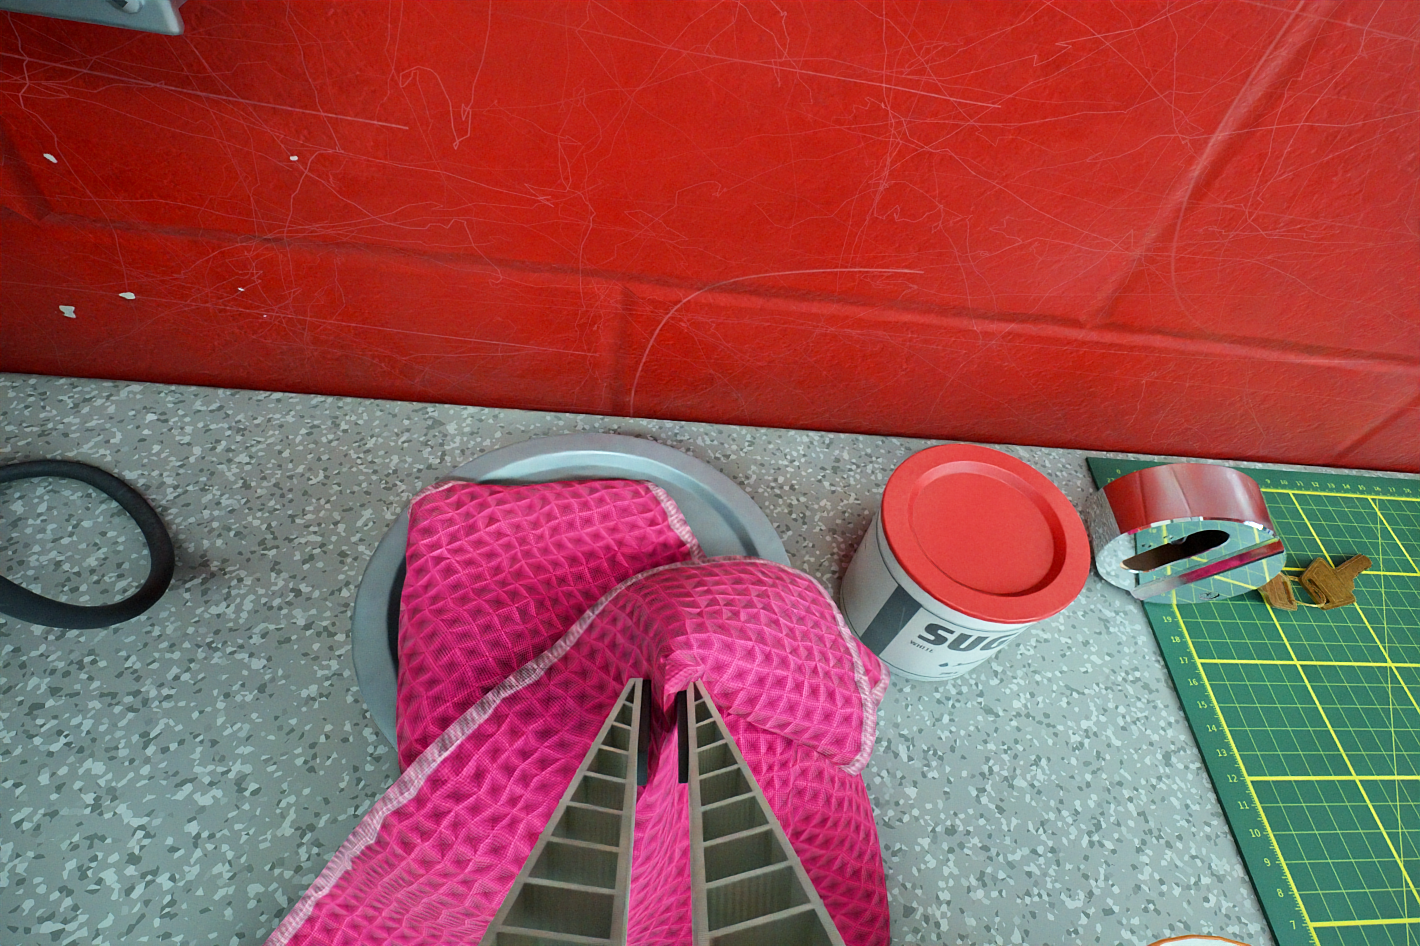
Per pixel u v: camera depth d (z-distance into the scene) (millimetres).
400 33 239
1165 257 329
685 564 234
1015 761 311
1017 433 424
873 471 396
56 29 233
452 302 328
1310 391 408
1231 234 320
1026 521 301
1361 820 319
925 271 328
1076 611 363
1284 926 287
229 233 294
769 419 403
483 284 321
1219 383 399
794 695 204
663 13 239
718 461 382
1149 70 262
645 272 320
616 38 244
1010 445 426
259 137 264
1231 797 315
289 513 323
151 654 278
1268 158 292
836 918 241
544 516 249
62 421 331
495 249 307
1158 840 301
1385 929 293
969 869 281
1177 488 333
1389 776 335
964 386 390
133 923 230
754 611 214
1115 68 261
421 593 222
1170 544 354
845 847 241
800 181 290
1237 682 351
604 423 384
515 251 308
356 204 287
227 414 348
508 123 265
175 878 239
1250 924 287
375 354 350
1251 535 327
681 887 210
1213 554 341
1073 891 283
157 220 288
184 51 240
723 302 336
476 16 236
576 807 143
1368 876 305
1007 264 327
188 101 253
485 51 245
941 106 268
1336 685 360
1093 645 353
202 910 235
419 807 188
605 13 238
